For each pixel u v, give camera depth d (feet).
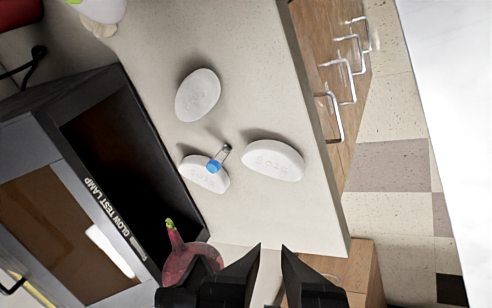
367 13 3.528
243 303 0.637
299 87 1.243
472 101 0.974
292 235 1.842
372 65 3.856
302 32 1.618
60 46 1.688
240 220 1.973
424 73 0.986
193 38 1.306
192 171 1.723
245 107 1.413
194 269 1.004
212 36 1.262
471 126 1.021
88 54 1.633
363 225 5.593
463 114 1.009
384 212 5.205
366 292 4.833
